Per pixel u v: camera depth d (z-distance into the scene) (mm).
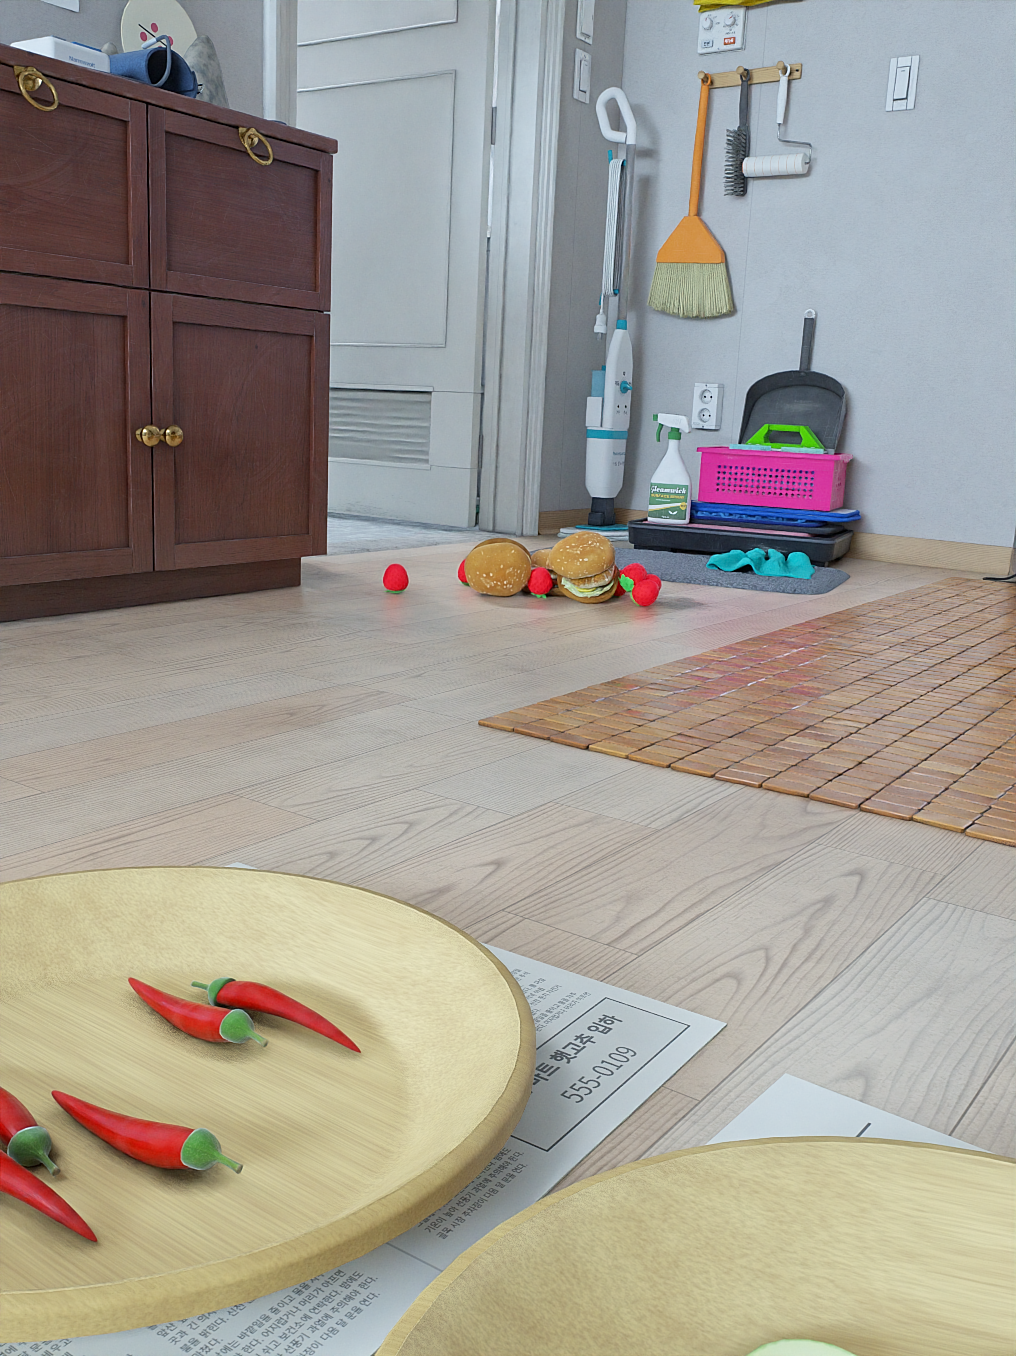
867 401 3168
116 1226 516
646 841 1028
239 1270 429
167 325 1919
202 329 1985
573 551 2245
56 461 1809
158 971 742
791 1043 707
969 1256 493
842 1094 656
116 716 1337
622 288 3327
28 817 1014
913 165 3018
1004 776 1252
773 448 3103
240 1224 521
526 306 3235
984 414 3008
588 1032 705
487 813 1079
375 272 3440
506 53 3157
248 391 2083
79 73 1725
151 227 1867
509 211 3222
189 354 1972
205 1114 599
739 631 2053
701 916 880
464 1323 419
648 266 3467
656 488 3103
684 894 919
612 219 3298
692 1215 491
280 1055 656
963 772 1259
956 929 879
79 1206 527
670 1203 491
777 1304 481
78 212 1773
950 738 1396
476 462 3384
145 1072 633
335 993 720
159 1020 686
